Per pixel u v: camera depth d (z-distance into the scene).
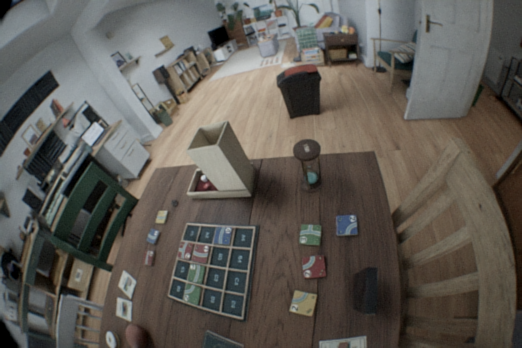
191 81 3.491
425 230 0.845
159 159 2.108
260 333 0.257
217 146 0.336
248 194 0.464
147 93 2.628
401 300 0.330
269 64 3.257
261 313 0.285
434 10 0.602
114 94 1.845
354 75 2.224
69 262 1.030
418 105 1.292
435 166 0.266
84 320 0.778
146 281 0.369
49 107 0.948
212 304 0.307
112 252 1.331
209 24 4.343
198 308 0.304
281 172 0.498
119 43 1.810
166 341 0.254
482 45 0.575
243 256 0.367
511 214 0.410
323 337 0.228
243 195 0.471
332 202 0.402
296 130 1.732
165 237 0.452
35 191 0.770
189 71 3.319
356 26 2.281
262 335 0.254
